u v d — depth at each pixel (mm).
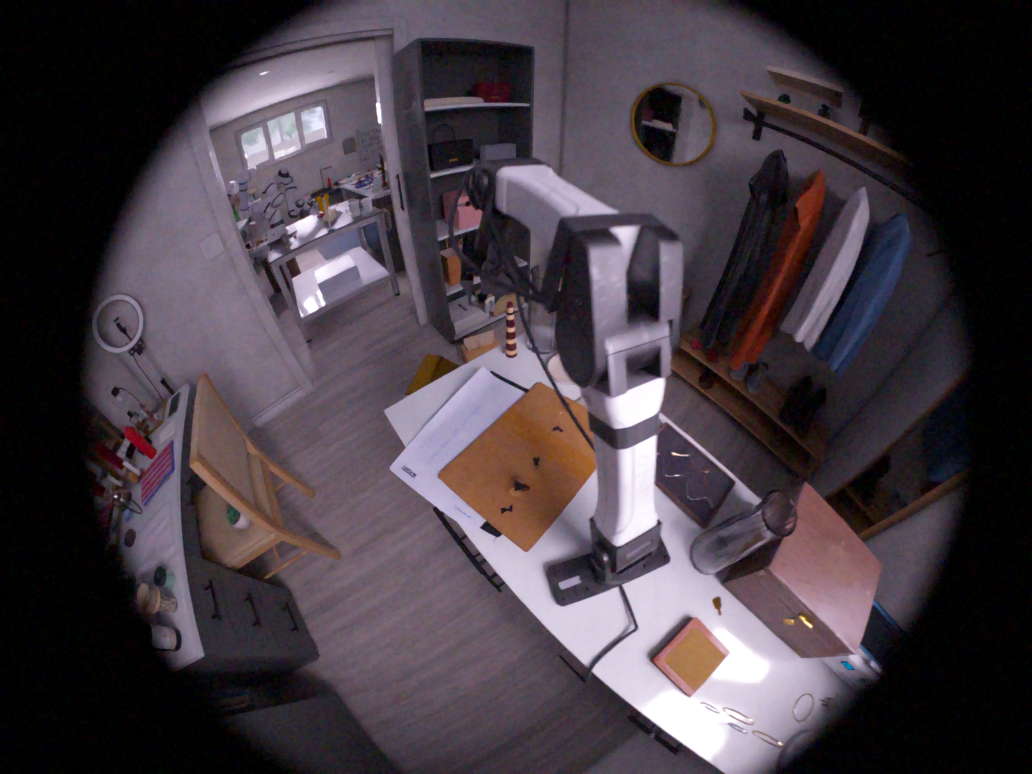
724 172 1143
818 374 1263
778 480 1426
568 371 266
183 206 592
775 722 203
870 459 753
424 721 723
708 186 1271
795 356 1358
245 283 1084
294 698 648
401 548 1235
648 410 262
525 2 784
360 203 2061
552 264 220
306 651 733
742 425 1686
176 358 927
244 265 1027
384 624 999
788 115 595
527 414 631
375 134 3606
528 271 2063
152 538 405
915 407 542
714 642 330
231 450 724
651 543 344
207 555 644
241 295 1109
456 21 758
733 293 1206
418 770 546
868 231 670
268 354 1423
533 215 267
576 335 232
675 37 724
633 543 323
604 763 576
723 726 229
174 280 741
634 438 266
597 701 812
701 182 1287
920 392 532
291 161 2965
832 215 796
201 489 819
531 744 682
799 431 1258
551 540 476
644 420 263
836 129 434
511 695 840
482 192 321
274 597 807
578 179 1922
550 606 406
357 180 2763
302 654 695
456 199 333
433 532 1297
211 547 669
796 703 213
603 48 1031
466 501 512
